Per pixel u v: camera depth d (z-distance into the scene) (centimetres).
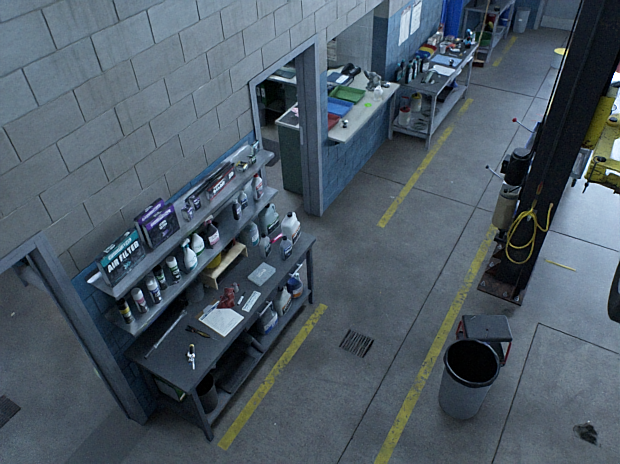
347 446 391.6
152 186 329.6
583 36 332.8
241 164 381.3
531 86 798.5
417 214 586.1
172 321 378.2
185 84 324.6
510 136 696.8
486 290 496.3
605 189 604.7
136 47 281.1
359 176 644.4
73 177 273.5
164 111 316.6
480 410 407.8
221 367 419.0
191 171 359.2
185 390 335.6
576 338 453.5
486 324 421.2
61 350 468.2
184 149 344.8
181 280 354.6
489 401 413.1
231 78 363.3
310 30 435.2
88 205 288.8
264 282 402.8
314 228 576.2
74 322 320.7
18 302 513.6
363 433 398.1
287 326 477.4
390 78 641.0
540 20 957.8
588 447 381.9
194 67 326.5
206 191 352.8
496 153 668.6
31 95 237.3
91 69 260.8
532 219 440.7
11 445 402.7
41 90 240.8
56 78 245.5
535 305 482.6
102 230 304.5
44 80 240.5
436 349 451.7
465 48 707.2
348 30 626.1
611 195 596.1
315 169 544.3
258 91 731.1
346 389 426.8
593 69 341.9
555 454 379.3
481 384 359.3
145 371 380.1
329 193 592.5
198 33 319.4
